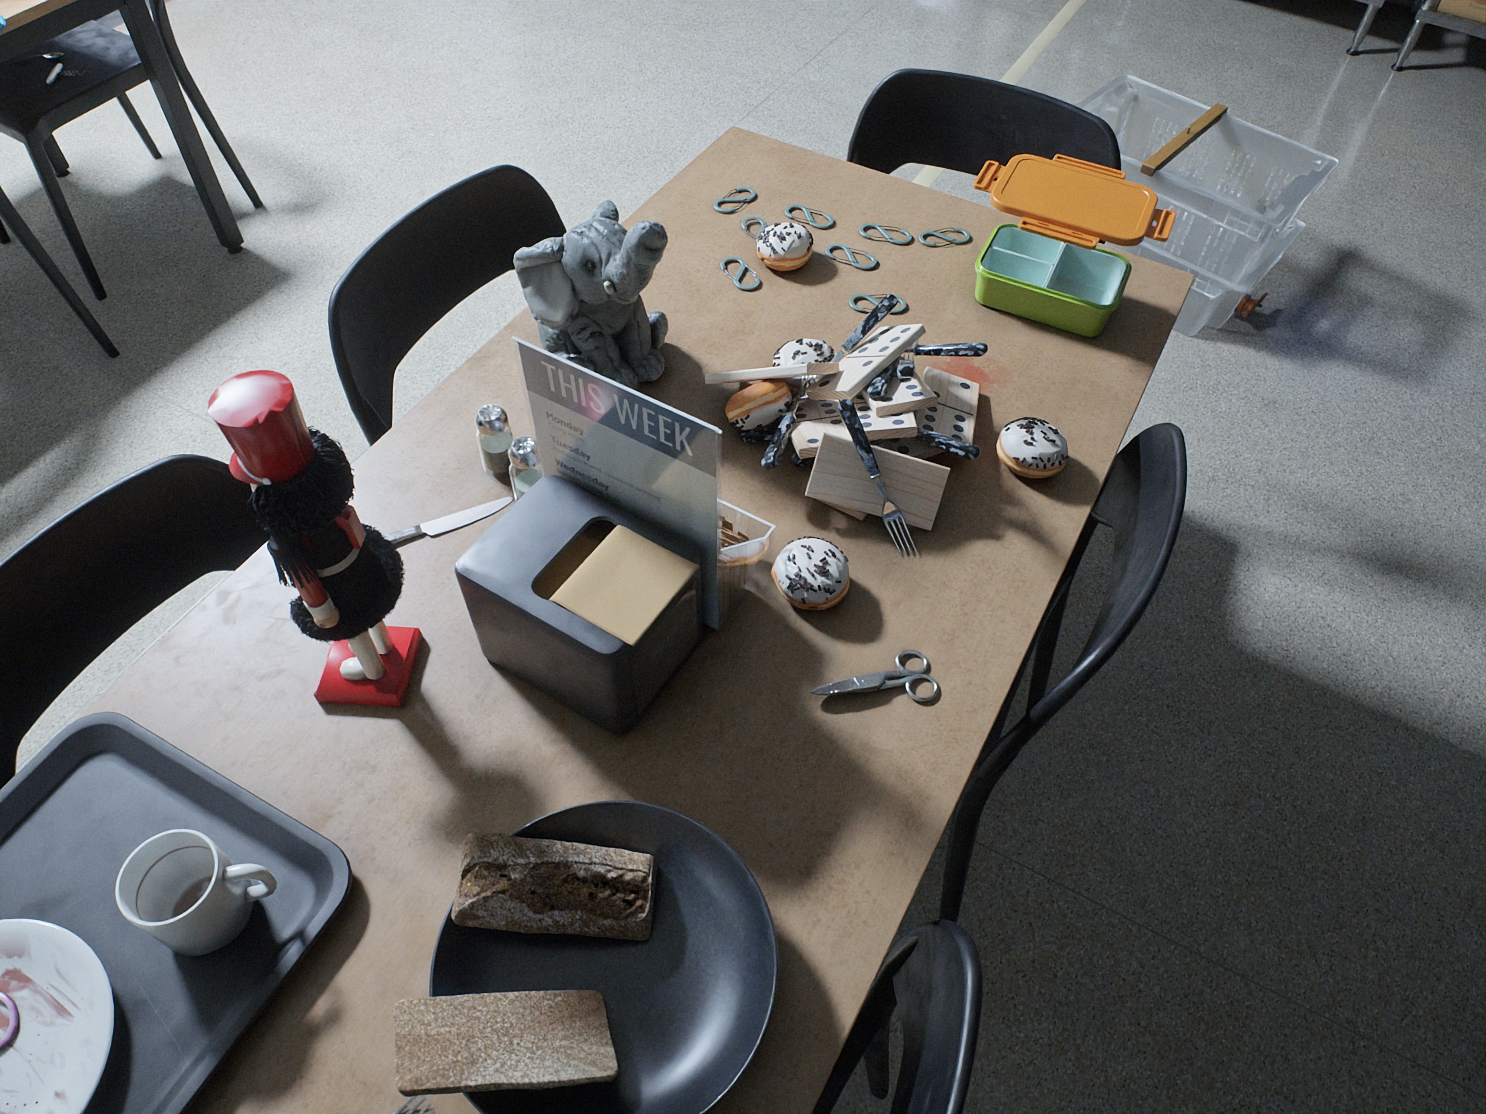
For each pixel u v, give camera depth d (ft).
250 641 3.407
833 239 4.929
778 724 3.273
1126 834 5.611
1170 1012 5.022
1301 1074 4.847
